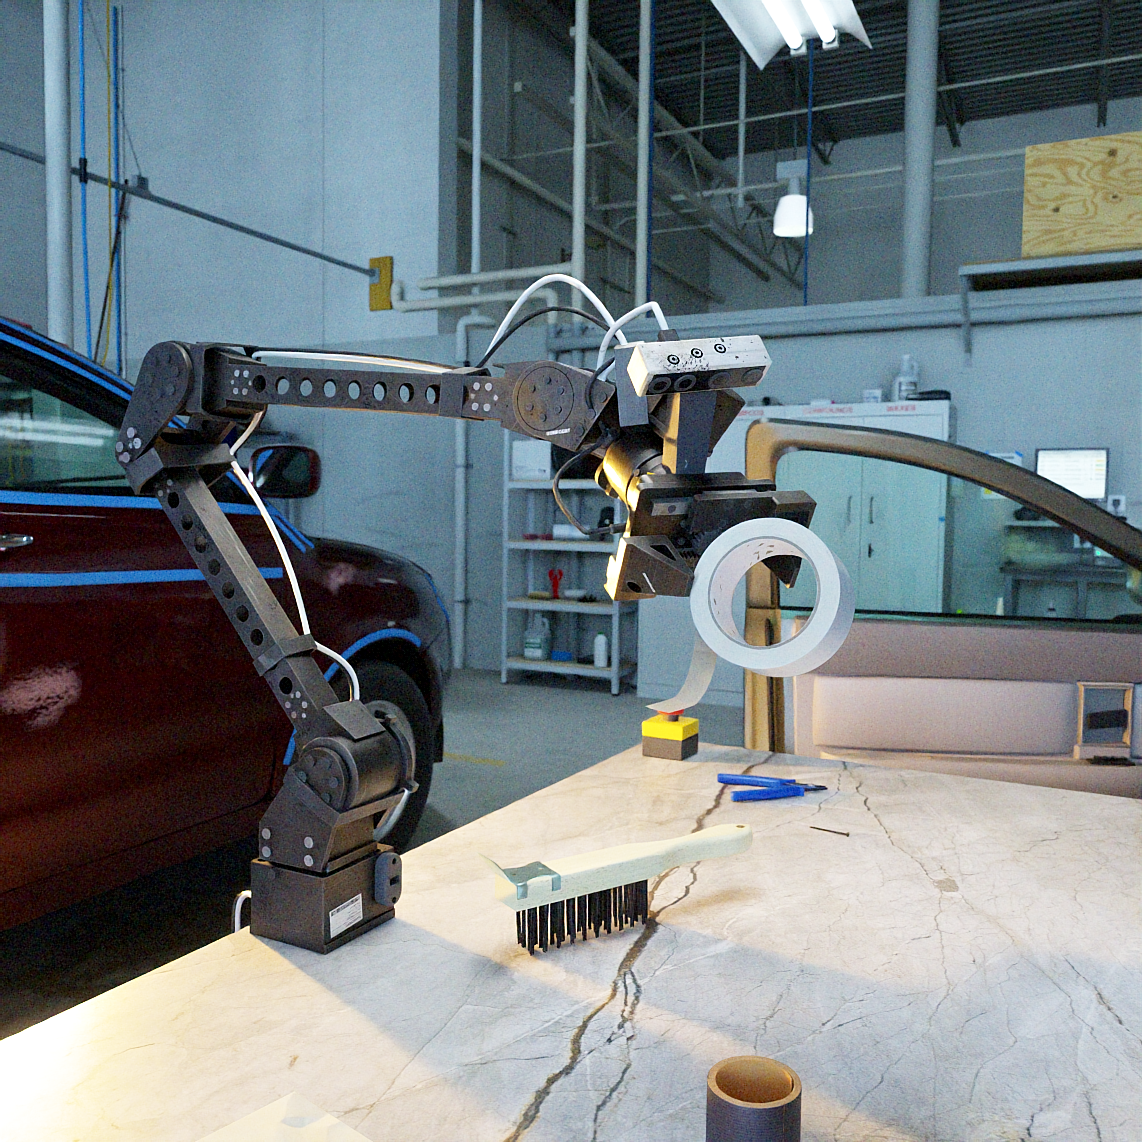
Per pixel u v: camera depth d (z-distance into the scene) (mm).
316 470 2565
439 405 816
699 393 666
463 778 4434
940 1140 618
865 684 2109
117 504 2274
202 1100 648
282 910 882
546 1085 671
